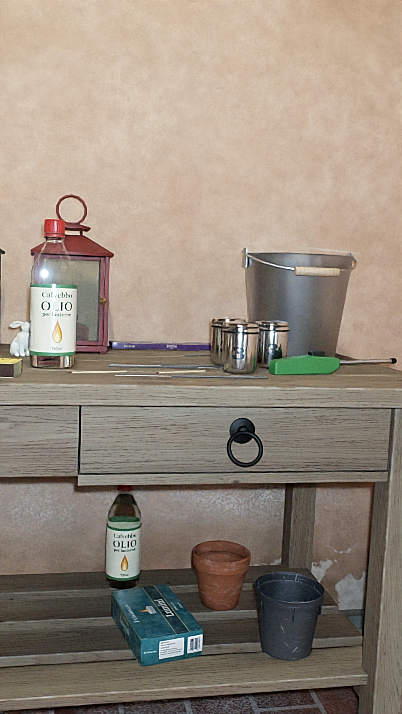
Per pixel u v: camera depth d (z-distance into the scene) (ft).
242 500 5.550
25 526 5.254
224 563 4.458
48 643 4.073
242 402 3.316
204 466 3.479
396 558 3.712
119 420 3.371
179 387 3.251
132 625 3.998
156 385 3.234
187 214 5.197
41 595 4.754
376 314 5.569
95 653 4.004
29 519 5.253
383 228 5.492
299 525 5.294
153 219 5.155
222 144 5.182
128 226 5.128
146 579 5.016
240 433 3.438
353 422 3.599
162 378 3.470
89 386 3.173
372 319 5.568
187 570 5.205
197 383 3.341
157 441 3.419
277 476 3.565
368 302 5.544
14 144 4.912
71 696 3.573
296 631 3.941
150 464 3.426
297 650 3.978
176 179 5.150
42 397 3.139
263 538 5.623
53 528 5.295
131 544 4.797
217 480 3.507
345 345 5.552
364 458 3.635
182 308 5.276
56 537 5.308
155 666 3.873
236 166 5.221
